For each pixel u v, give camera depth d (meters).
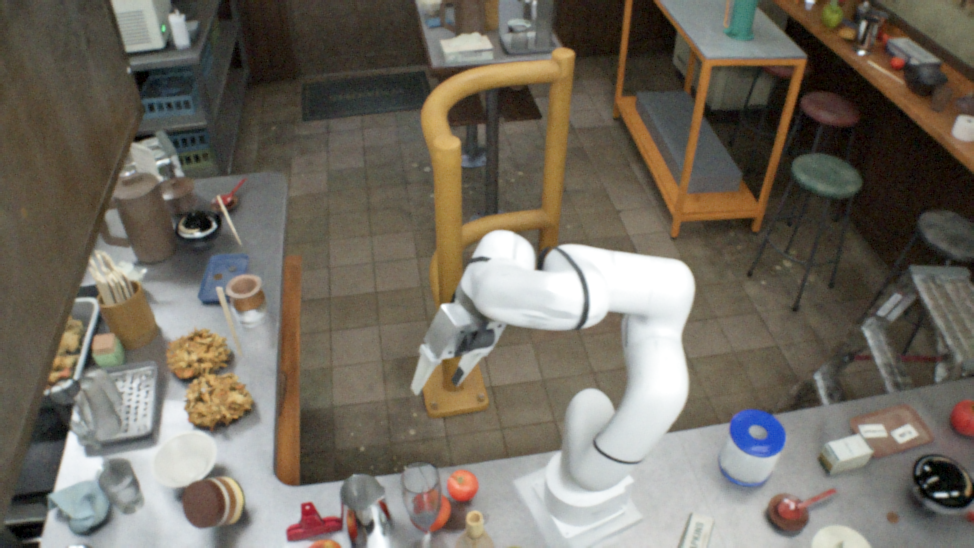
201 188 2.087
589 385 2.804
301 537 1.281
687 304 0.963
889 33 3.086
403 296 3.163
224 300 1.493
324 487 1.365
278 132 4.177
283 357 2.037
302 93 4.518
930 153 2.963
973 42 2.635
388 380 2.818
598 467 1.036
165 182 1.980
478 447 2.592
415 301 3.141
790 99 3.002
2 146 0.488
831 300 3.158
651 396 0.939
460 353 1.019
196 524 1.236
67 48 0.614
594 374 2.847
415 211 3.611
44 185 0.551
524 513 1.329
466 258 3.351
